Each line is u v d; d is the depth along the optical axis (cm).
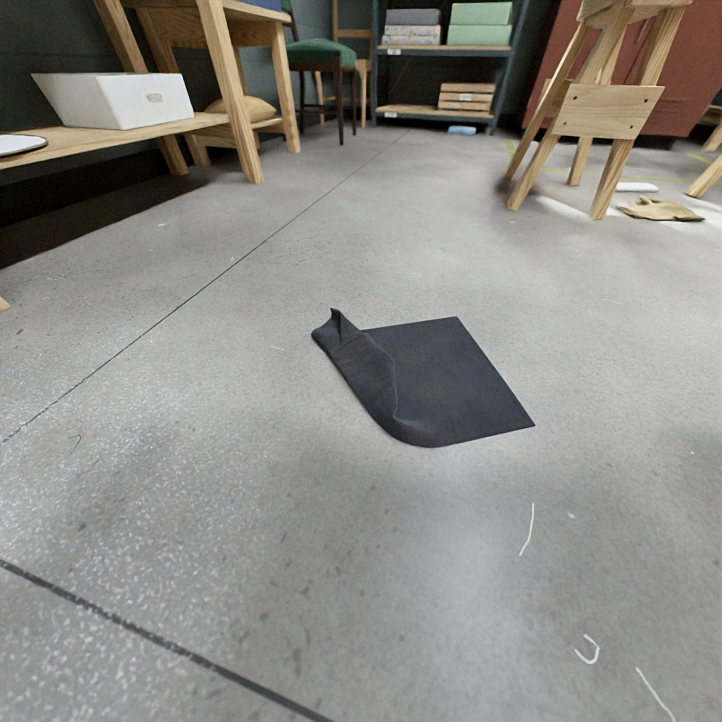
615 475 38.8
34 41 90.8
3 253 79.9
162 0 103.4
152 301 65.1
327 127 248.7
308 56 165.8
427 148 191.8
